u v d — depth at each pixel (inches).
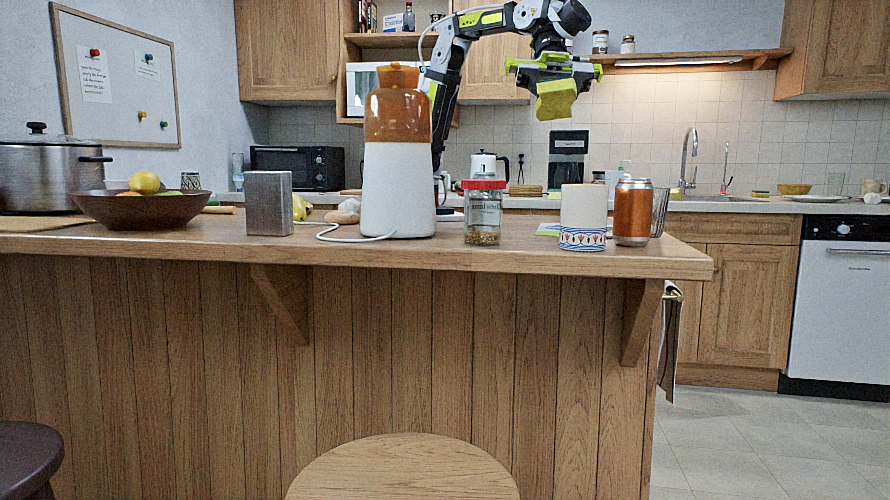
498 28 49.97
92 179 58.77
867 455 84.57
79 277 53.83
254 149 119.82
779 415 96.81
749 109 116.67
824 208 95.35
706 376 106.91
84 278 53.76
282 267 44.98
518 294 47.28
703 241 100.70
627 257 36.17
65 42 76.47
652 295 38.05
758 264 100.11
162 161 96.79
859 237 96.13
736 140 117.96
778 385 105.49
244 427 53.58
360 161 131.38
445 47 51.25
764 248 99.29
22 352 56.15
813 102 114.68
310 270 49.98
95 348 54.79
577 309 46.67
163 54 95.77
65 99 76.36
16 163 54.79
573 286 46.42
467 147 127.07
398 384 50.35
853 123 114.18
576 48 120.42
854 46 101.04
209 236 43.08
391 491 29.29
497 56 110.79
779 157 117.21
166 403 54.52
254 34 118.08
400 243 40.38
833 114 114.47
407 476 30.64
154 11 94.06
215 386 53.38
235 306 51.72
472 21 48.69
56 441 34.28
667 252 37.39
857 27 100.53
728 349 103.08
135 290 53.11
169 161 98.60
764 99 115.96
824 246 97.33
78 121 78.76
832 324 99.12
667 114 119.27
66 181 56.52
